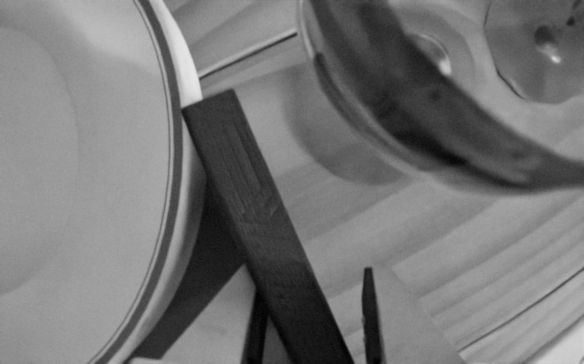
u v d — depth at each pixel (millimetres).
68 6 137
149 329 148
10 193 145
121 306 133
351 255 178
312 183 179
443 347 89
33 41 147
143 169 135
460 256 179
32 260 145
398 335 94
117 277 134
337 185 179
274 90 179
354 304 178
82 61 139
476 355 178
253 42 180
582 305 180
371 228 179
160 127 135
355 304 178
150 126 136
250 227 102
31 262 145
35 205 145
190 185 134
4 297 143
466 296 179
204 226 177
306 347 102
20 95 147
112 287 134
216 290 176
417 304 104
